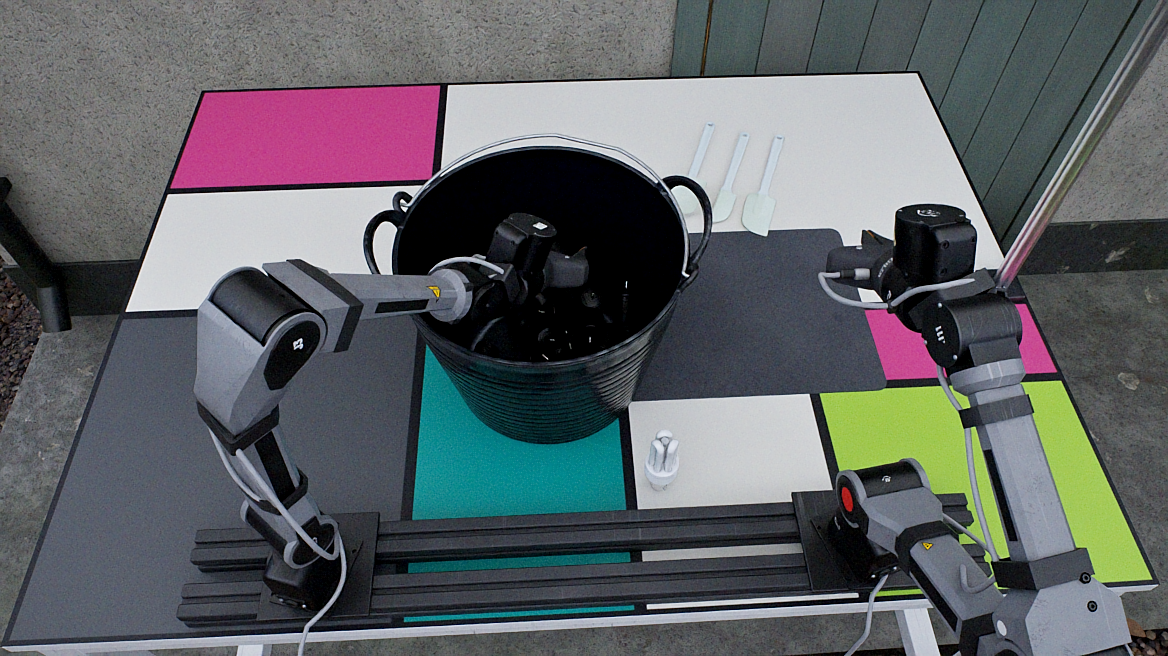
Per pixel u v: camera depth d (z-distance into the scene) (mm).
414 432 1130
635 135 1503
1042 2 1747
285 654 1819
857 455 1115
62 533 1037
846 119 1537
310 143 1482
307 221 1366
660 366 1196
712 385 1177
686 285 942
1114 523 1058
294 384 1174
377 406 1154
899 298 725
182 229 1353
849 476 880
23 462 2094
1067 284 2485
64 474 1086
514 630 1034
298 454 1108
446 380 1181
